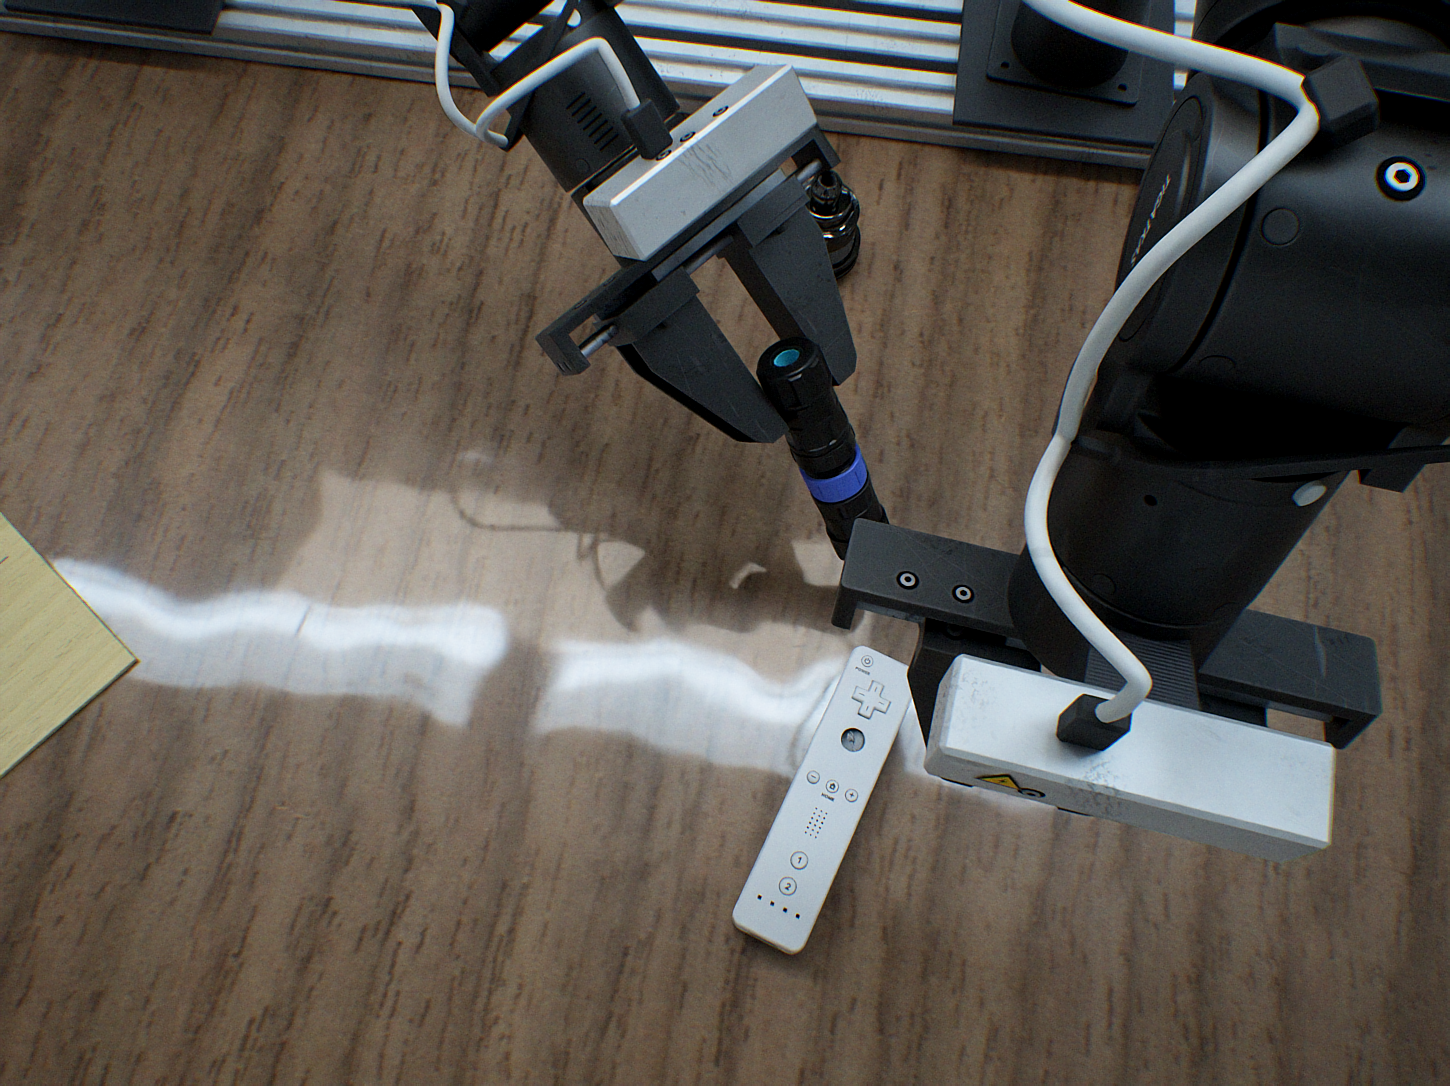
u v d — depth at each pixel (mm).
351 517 653
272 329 694
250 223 720
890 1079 556
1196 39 255
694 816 598
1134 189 736
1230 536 264
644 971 571
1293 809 273
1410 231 210
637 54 469
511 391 681
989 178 737
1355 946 579
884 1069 557
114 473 660
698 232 499
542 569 643
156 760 605
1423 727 618
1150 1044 562
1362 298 214
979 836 596
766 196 500
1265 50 231
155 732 610
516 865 588
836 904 583
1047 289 709
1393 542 654
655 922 579
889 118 737
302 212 723
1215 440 257
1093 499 281
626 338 491
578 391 682
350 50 740
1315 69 207
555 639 629
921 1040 562
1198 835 288
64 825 593
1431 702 623
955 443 673
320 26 735
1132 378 252
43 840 590
